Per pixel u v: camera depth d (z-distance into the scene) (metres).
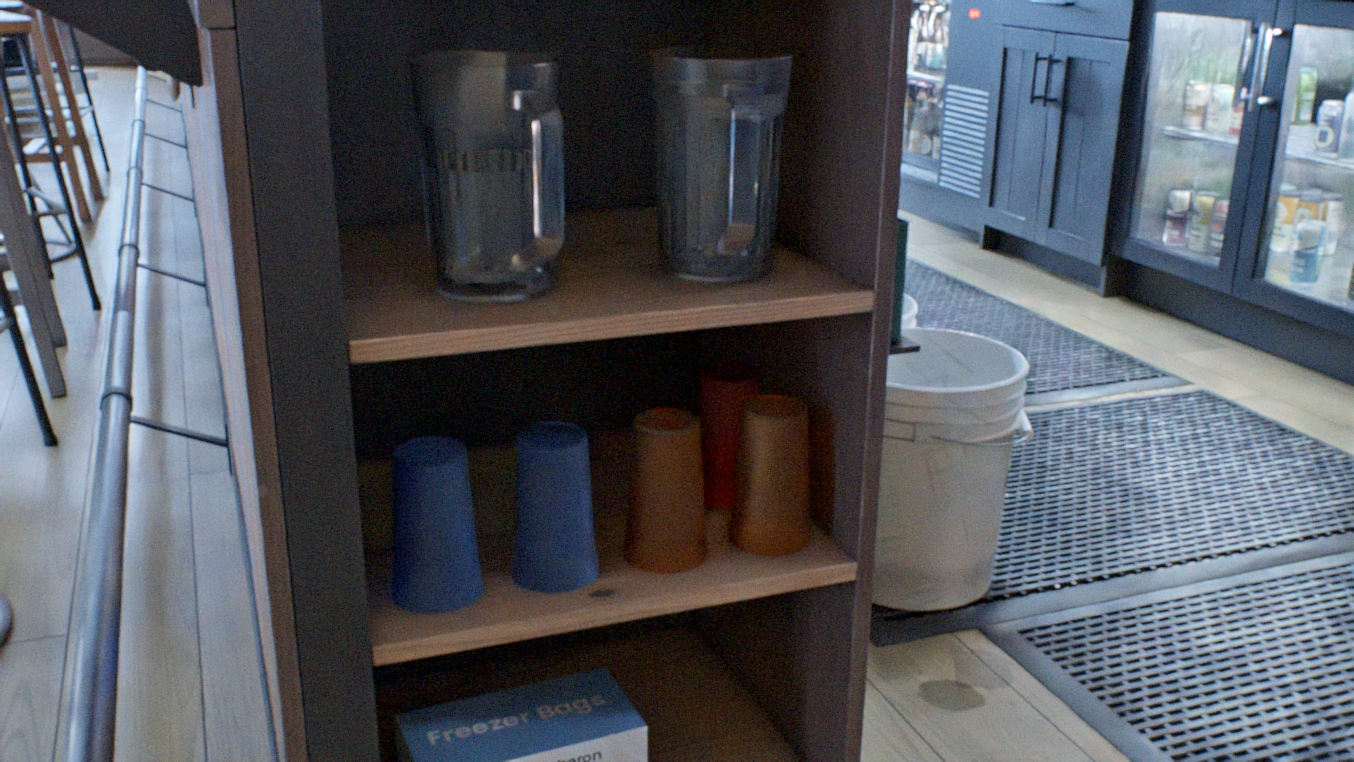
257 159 0.957
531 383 1.563
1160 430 2.718
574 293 1.177
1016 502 2.365
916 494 1.907
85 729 1.308
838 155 1.234
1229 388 2.999
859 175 1.200
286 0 0.930
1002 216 4.102
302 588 1.078
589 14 1.447
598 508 1.402
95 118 5.310
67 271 3.879
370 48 1.375
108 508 1.799
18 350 2.495
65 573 2.088
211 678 1.803
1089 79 3.651
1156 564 2.139
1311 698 1.769
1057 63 3.764
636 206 1.539
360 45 1.370
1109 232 3.659
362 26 1.365
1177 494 2.403
